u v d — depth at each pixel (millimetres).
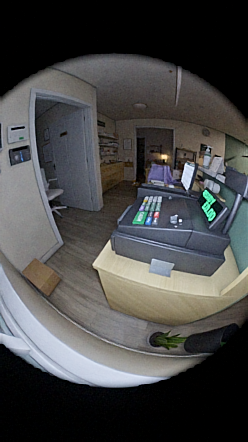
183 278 300
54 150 1870
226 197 461
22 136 578
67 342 184
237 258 275
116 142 3406
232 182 174
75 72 468
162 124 2656
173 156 3143
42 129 1792
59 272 1108
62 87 585
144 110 2102
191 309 302
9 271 458
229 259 303
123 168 4078
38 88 369
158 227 299
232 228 372
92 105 1173
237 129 887
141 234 333
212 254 247
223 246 216
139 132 4296
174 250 290
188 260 284
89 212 2265
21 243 889
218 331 192
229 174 185
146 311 486
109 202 2634
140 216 365
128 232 351
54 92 556
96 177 1927
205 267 265
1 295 197
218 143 2004
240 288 141
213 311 255
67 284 988
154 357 279
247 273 117
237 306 397
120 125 3258
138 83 853
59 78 440
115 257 407
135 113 2413
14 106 320
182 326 534
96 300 860
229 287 172
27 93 321
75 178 2042
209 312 270
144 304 422
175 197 458
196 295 240
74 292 918
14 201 756
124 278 339
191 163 656
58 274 1084
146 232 321
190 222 280
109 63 365
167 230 285
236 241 316
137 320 678
